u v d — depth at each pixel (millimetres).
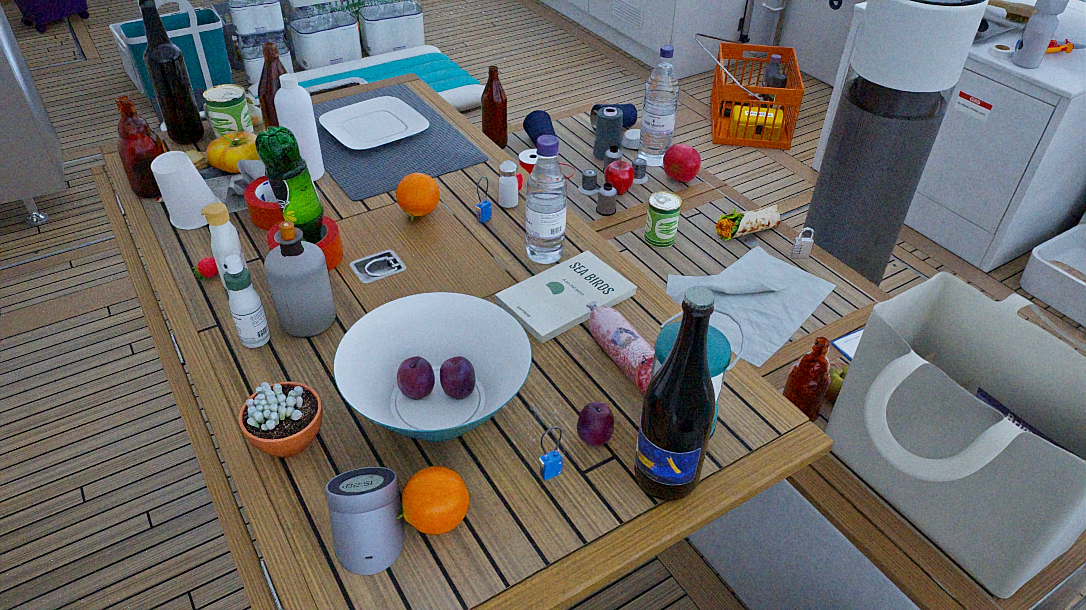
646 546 911
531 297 1222
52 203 2724
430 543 910
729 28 3548
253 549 933
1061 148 2276
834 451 1397
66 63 3574
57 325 2258
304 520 930
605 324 1131
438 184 1491
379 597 858
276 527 922
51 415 2004
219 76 3276
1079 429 1165
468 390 1038
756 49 3252
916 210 2662
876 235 2013
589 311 1200
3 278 2413
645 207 1980
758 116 3023
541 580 876
